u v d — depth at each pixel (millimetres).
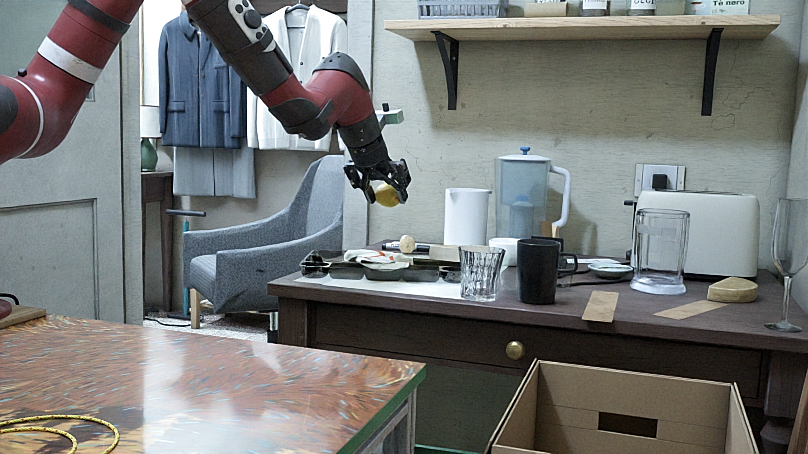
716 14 1688
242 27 1196
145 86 4198
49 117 1231
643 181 1919
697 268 1621
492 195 2057
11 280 2054
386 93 2122
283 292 1462
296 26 3640
